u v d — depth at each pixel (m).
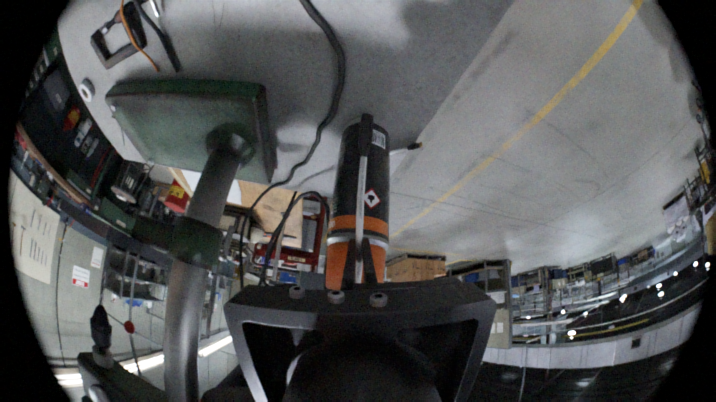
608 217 2.382
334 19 0.154
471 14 0.133
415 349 0.065
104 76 0.132
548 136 1.236
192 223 0.194
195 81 0.192
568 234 3.205
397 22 0.154
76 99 0.522
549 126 1.151
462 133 1.388
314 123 0.281
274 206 0.799
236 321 0.064
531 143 1.343
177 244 0.179
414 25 0.155
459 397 0.067
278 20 0.151
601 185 1.612
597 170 1.410
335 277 0.191
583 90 0.794
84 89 0.115
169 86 0.179
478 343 0.066
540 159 1.481
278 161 0.364
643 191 1.445
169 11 0.105
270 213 0.869
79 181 0.755
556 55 0.691
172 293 0.163
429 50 0.177
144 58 0.145
